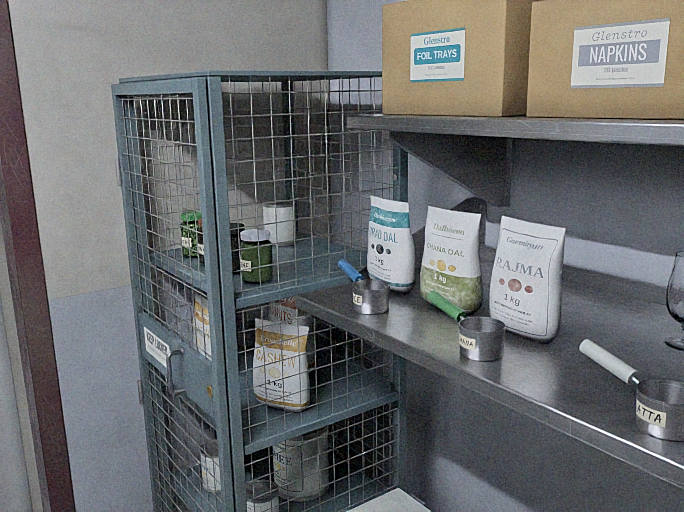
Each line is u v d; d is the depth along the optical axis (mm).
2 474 2743
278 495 1869
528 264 1202
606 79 1076
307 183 2356
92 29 1843
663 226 1409
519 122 1135
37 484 2570
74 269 1937
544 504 1807
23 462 2784
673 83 995
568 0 1107
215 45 2060
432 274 1416
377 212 1571
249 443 1626
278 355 1750
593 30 1080
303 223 2378
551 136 1087
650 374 1081
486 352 1137
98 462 2092
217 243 1474
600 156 1505
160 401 2080
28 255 1849
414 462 2260
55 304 1923
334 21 2242
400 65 1448
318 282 1650
